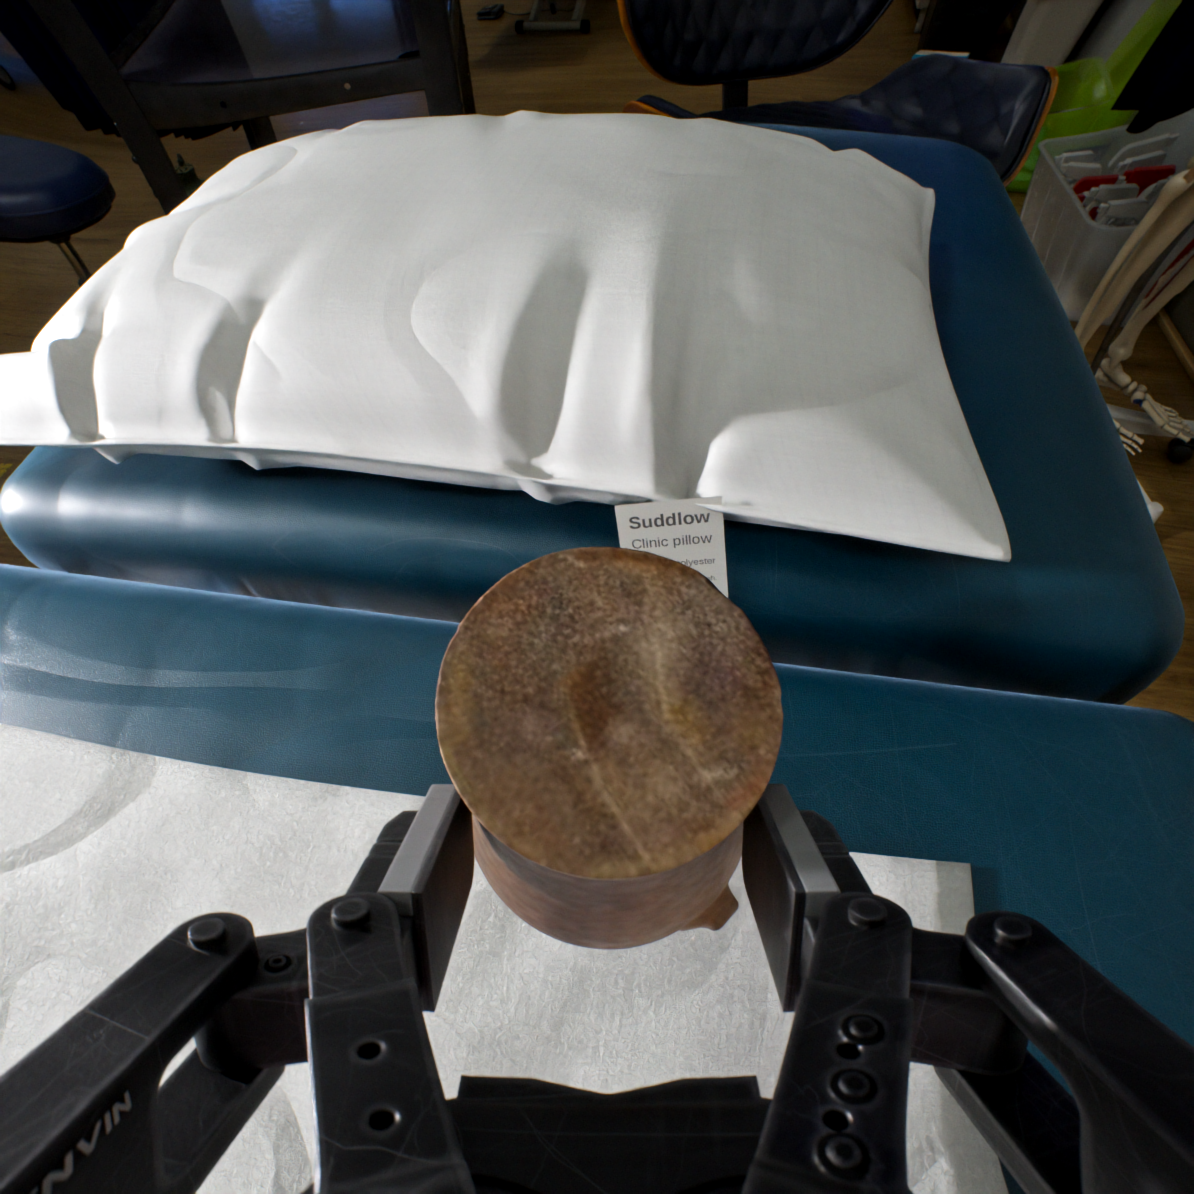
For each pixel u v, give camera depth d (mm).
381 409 310
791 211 325
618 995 225
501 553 353
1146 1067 68
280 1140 200
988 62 953
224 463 395
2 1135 64
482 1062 214
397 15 1282
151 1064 71
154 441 343
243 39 1219
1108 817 248
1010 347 420
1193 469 1345
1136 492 351
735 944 232
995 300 453
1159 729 269
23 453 1605
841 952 87
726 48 1049
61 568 428
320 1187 52
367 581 374
